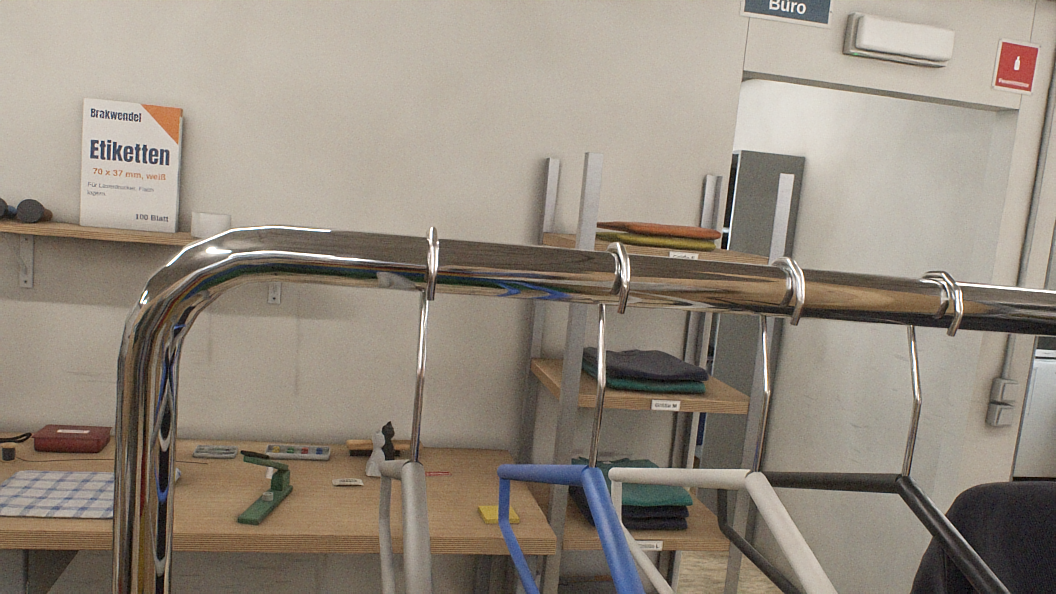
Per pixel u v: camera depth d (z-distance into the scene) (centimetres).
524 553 174.1
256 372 218.0
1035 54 247.6
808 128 378.1
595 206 184.4
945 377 280.4
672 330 238.5
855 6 234.7
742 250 379.9
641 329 236.7
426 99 216.0
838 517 335.2
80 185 203.2
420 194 219.3
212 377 216.0
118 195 199.2
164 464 34.7
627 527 202.3
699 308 38.3
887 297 39.6
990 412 261.6
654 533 203.1
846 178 345.9
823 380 352.7
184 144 206.4
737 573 205.0
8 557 157.3
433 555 234.8
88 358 209.5
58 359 208.1
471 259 35.5
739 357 387.5
